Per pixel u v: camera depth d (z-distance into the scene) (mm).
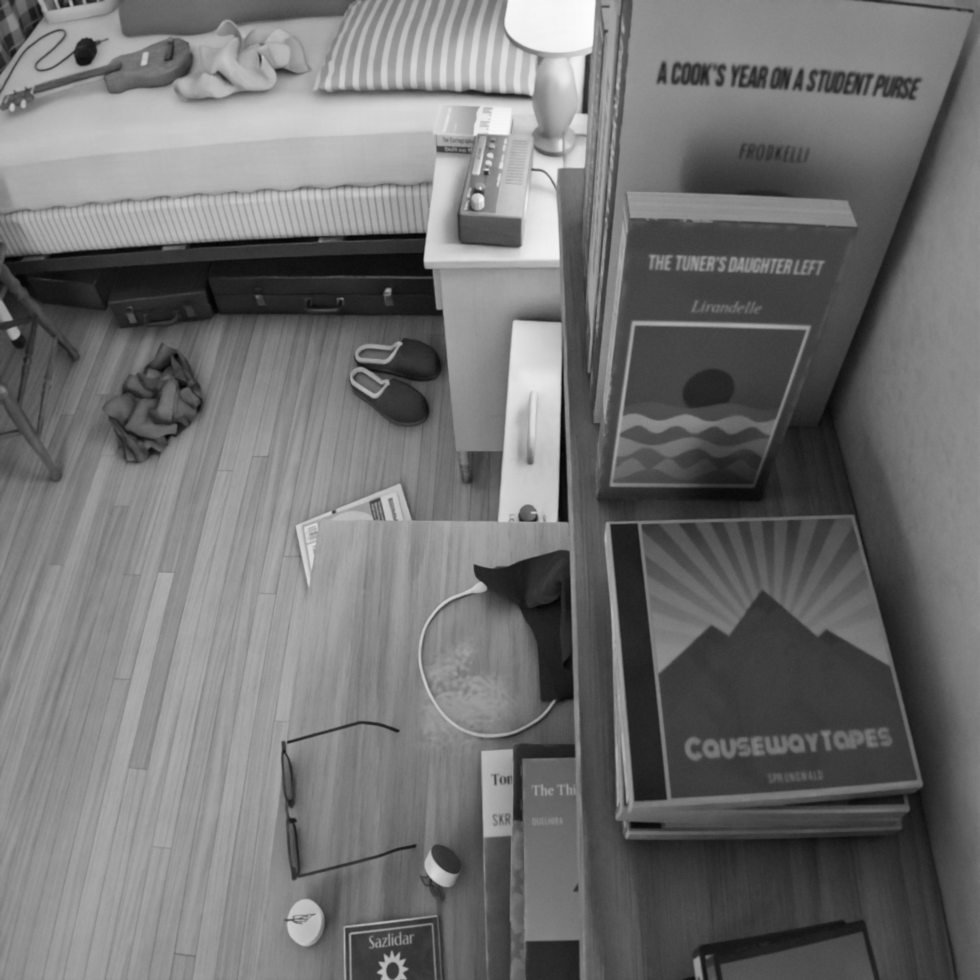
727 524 379
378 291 2264
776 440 407
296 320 2346
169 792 1606
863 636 344
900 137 327
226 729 1679
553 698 902
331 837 830
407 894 797
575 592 422
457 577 996
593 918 335
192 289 2290
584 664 400
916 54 297
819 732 322
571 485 459
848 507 443
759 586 360
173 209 2012
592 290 466
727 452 416
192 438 2119
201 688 1731
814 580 360
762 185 351
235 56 1861
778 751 319
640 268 328
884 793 312
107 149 1874
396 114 1827
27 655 1782
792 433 473
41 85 1937
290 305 2324
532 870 721
